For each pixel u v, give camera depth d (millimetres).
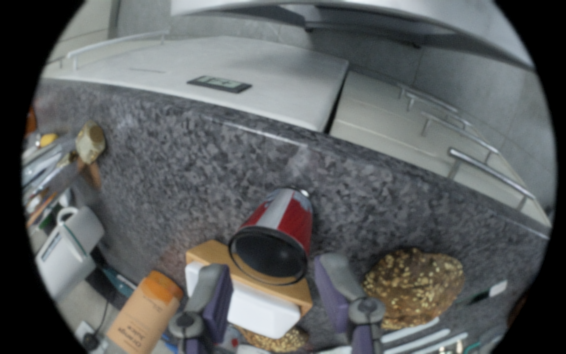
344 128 312
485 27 137
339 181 168
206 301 72
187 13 220
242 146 174
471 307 208
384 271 179
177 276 325
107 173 247
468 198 151
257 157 176
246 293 195
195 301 72
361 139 294
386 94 607
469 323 229
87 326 384
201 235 244
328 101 295
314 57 672
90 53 669
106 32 934
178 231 254
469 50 314
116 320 241
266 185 186
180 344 51
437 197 153
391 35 640
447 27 178
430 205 158
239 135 170
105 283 525
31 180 149
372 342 50
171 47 508
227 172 190
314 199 181
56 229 357
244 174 187
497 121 804
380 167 157
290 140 163
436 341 270
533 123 706
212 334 67
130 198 255
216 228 230
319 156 163
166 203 235
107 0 785
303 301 197
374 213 174
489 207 147
